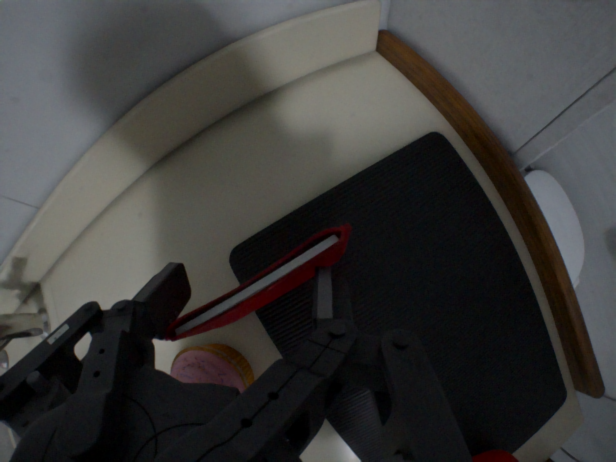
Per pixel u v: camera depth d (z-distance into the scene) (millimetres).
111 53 103
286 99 217
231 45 153
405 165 187
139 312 81
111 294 193
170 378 52
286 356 166
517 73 110
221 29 140
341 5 156
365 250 177
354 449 141
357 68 219
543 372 130
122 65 117
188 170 210
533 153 136
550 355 133
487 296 158
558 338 138
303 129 207
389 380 53
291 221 187
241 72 179
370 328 165
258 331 175
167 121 180
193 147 216
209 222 197
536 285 155
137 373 51
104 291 195
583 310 587
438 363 152
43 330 183
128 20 91
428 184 182
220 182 204
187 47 139
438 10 133
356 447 141
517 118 135
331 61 215
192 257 192
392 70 215
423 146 190
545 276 148
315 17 155
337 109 209
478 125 166
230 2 121
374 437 142
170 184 210
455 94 173
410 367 54
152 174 215
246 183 201
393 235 177
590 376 102
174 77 153
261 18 147
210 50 154
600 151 367
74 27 71
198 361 131
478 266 164
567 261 467
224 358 143
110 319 68
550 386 124
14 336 140
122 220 209
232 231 194
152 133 180
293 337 168
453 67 168
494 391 136
